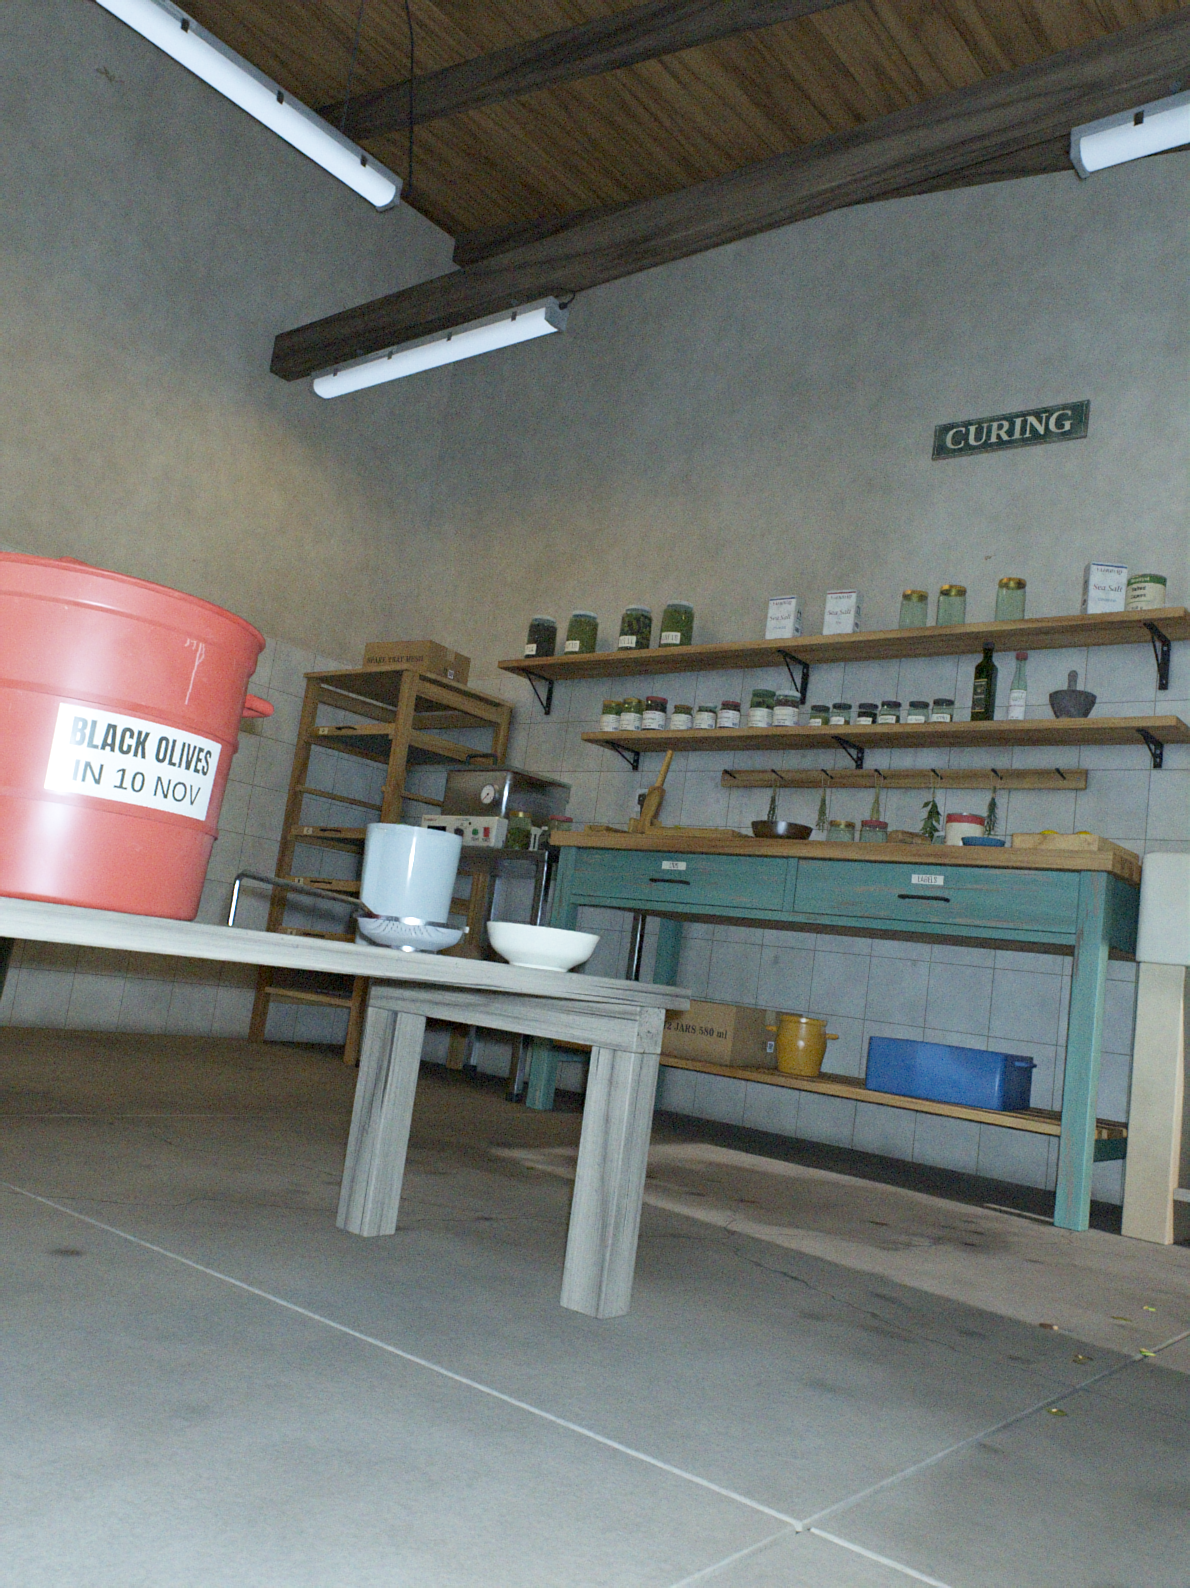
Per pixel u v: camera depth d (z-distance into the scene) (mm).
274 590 5115
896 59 3960
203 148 4839
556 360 5436
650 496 4950
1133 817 3579
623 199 5204
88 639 1158
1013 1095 3253
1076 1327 1886
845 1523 1052
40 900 1140
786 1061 3597
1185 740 3485
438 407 5802
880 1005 3949
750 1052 3691
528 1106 3890
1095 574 3619
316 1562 868
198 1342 1293
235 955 1139
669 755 4291
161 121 4700
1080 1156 2861
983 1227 2719
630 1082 1612
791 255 4734
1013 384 4066
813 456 4501
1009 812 3807
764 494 4604
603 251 3989
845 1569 965
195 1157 2323
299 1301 1486
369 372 4671
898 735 3886
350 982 5446
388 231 5559
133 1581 813
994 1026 3714
